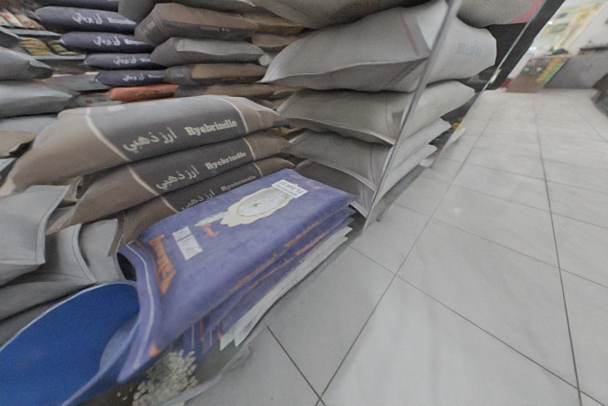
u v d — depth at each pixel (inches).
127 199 12.04
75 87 65.31
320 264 21.58
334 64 16.59
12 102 27.14
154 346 7.43
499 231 31.81
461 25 16.55
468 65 22.27
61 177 9.53
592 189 40.88
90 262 20.11
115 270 20.76
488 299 22.76
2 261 11.97
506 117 96.25
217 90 29.20
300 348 19.47
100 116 11.02
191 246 10.52
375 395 16.47
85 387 9.66
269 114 16.32
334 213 14.91
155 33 26.10
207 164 14.97
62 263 16.38
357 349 19.21
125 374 6.85
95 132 10.08
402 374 17.52
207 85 28.26
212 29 24.94
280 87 40.80
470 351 18.73
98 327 15.49
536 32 30.31
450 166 52.70
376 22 14.06
